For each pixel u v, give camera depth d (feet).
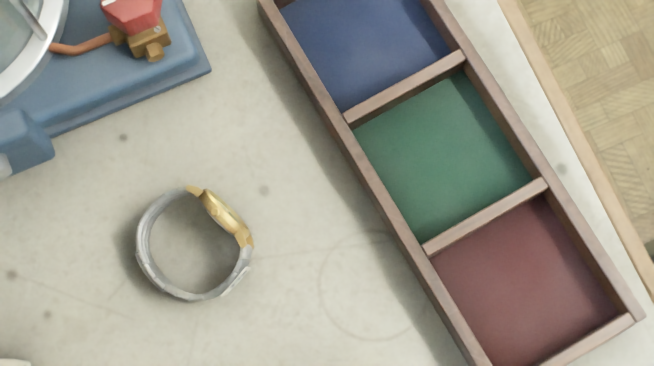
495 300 1.837
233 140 1.933
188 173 1.918
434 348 1.840
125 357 1.838
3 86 1.812
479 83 1.889
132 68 1.863
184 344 1.843
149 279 1.812
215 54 1.973
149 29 1.811
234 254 1.881
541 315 1.830
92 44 1.831
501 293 1.840
